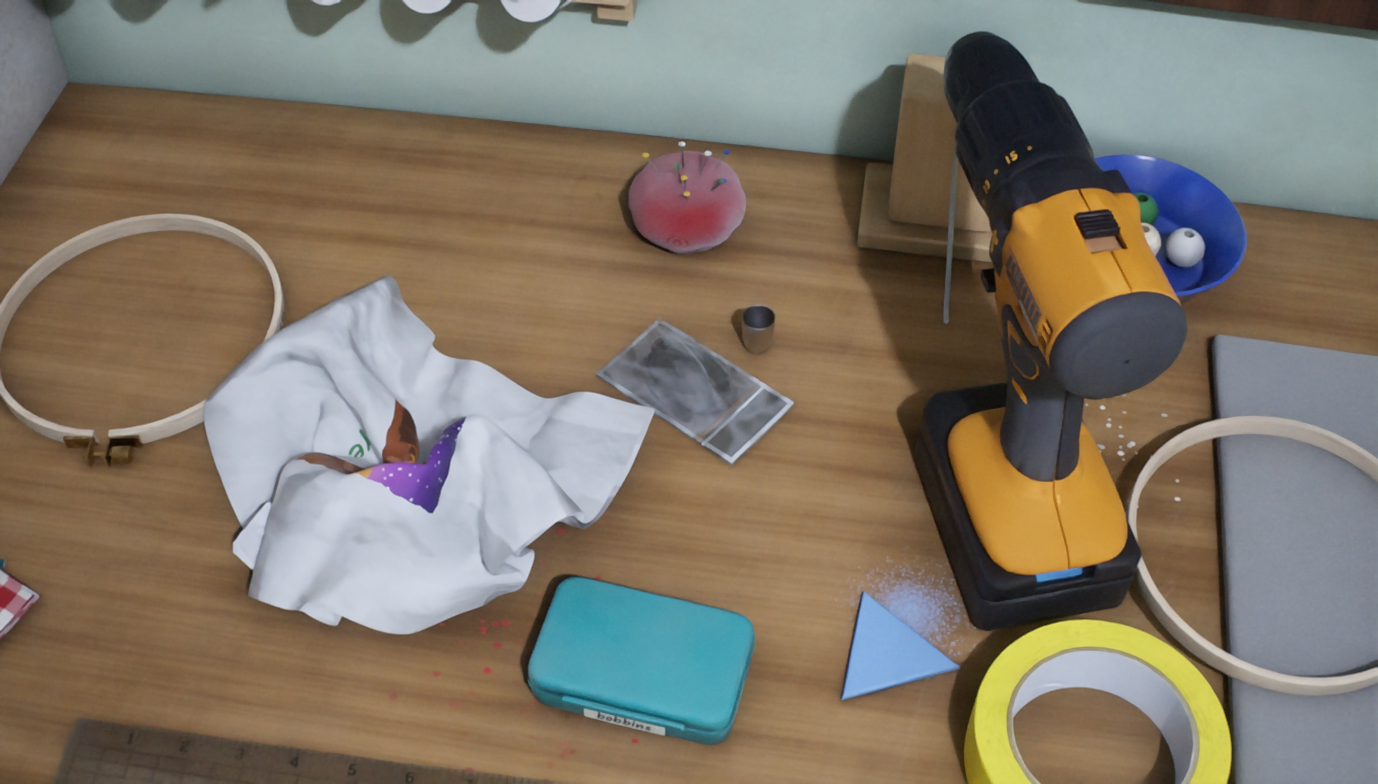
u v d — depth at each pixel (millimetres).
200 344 812
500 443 695
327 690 679
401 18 885
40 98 926
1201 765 621
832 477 755
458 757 659
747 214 874
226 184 893
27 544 729
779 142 911
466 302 831
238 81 941
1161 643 658
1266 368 784
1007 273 616
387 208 879
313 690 679
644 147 911
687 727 651
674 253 854
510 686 681
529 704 675
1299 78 815
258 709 673
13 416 780
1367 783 634
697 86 889
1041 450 664
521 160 904
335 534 661
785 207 878
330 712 672
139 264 851
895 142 897
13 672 683
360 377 720
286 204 881
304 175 897
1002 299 647
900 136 805
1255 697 661
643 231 837
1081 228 584
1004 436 683
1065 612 698
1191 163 872
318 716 671
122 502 745
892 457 763
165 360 805
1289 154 854
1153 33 810
